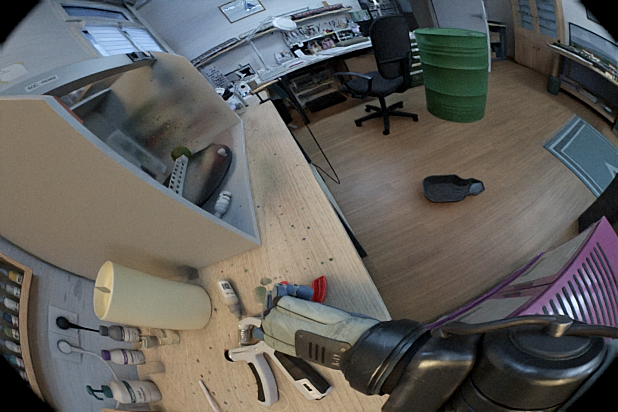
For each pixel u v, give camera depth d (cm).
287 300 13.1
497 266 71.2
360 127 174.9
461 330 6.1
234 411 13.2
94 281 30.8
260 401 13.1
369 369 6.6
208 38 145.0
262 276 27.8
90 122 36.7
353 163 150.7
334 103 216.6
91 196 13.9
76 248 18.6
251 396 15.2
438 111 141.3
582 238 22.9
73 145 9.2
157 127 56.2
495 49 158.2
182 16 107.1
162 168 68.1
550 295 19.5
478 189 94.6
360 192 132.7
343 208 130.3
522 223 75.1
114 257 23.5
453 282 78.1
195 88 50.5
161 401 14.2
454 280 78.5
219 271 31.2
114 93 38.7
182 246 25.9
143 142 58.3
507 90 133.2
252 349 18.9
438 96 127.1
